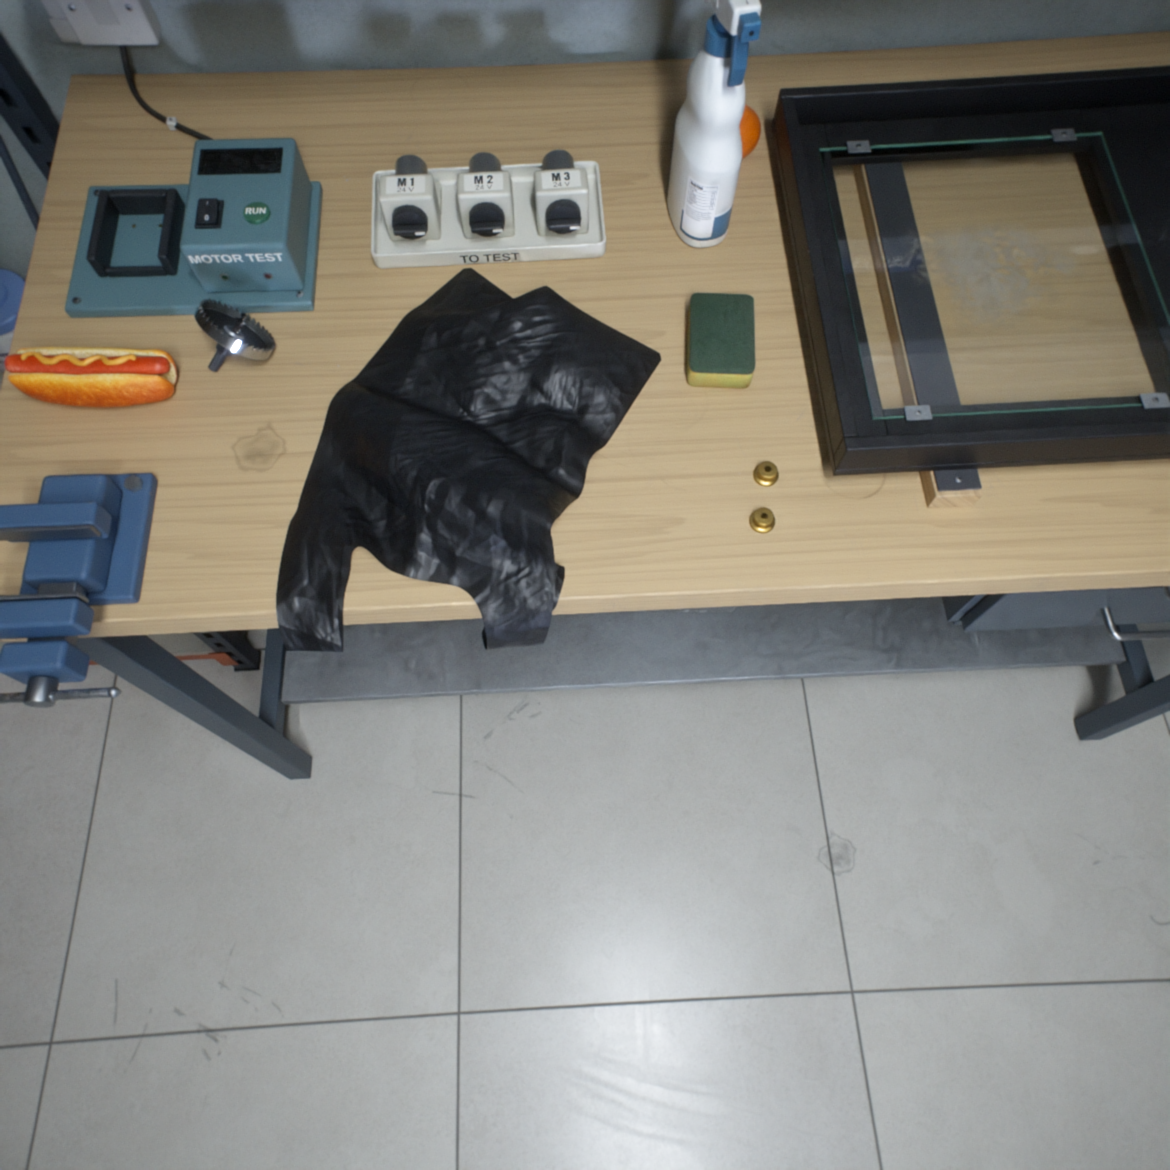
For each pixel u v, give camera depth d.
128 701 1.704
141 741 1.674
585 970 1.519
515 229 0.981
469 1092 1.450
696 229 0.947
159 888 1.572
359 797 1.632
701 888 1.570
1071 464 0.868
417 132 1.043
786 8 1.060
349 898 1.564
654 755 1.661
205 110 1.055
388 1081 1.456
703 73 0.821
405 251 0.969
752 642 1.526
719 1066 1.464
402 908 1.557
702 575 0.823
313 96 1.065
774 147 1.033
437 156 1.028
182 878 1.579
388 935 1.541
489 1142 1.424
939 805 1.626
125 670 1.024
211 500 0.854
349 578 0.822
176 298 0.931
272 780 1.645
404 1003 1.500
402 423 0.845
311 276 0.943
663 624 1.539
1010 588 0.845
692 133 0.870
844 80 1.074
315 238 0.964
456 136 1.040
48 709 1.699
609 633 1.533
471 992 1.506
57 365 0.859
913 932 1.542
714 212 0.925
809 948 1.532
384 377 0.905
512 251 0.951
